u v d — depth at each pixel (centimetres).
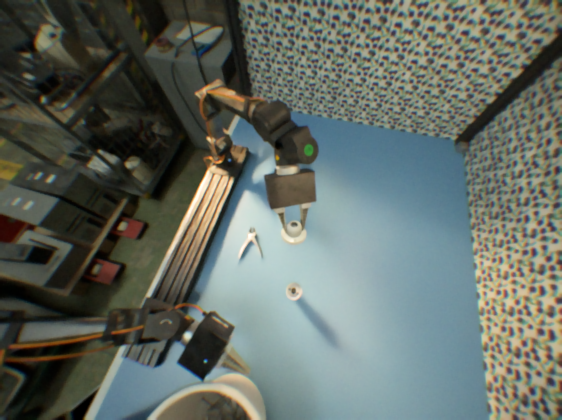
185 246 86.9
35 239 156.9
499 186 82.6
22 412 128.5
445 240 90.0
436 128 109.1
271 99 119.9
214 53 140.0
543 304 59.2
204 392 69.7
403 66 88.8
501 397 64.2
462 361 72.4
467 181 100.9
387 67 90.7
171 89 160.4
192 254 85.4
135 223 185.1
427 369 71.7
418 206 96.8
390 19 77.0
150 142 197.2
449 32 75.8
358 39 84.7
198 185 209.5
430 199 98.1
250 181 104.0
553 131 67.5
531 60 76.6
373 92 101.5
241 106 51.5
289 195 53.8
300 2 79.4
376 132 115.5
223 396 67.9
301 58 96.6
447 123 105.3
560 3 63.7
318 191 101.0
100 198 168.3
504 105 88.0
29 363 130.2
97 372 147.8
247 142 114.3
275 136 46.6
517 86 81.2
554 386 52.9
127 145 189.2
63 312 164.1
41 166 152.2
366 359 73.2
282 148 49.9
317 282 83.9
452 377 70.7
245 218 95.9
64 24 108.4
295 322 78.3
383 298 81.1
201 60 137.1
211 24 156.3
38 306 150.1
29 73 106.0
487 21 71.0
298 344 75.4
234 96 51.2
